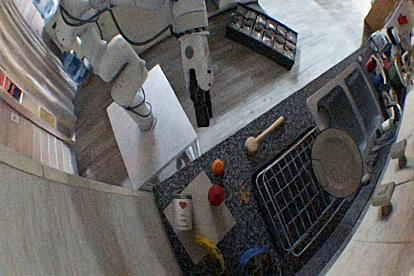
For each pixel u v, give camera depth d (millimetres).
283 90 1811
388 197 93
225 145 713
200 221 639
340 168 529
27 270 68
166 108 864
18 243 69
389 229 82
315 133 697
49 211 142
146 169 791
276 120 740
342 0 2504
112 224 297
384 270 60
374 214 121
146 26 1614
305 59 1937
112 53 490
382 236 87
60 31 300
